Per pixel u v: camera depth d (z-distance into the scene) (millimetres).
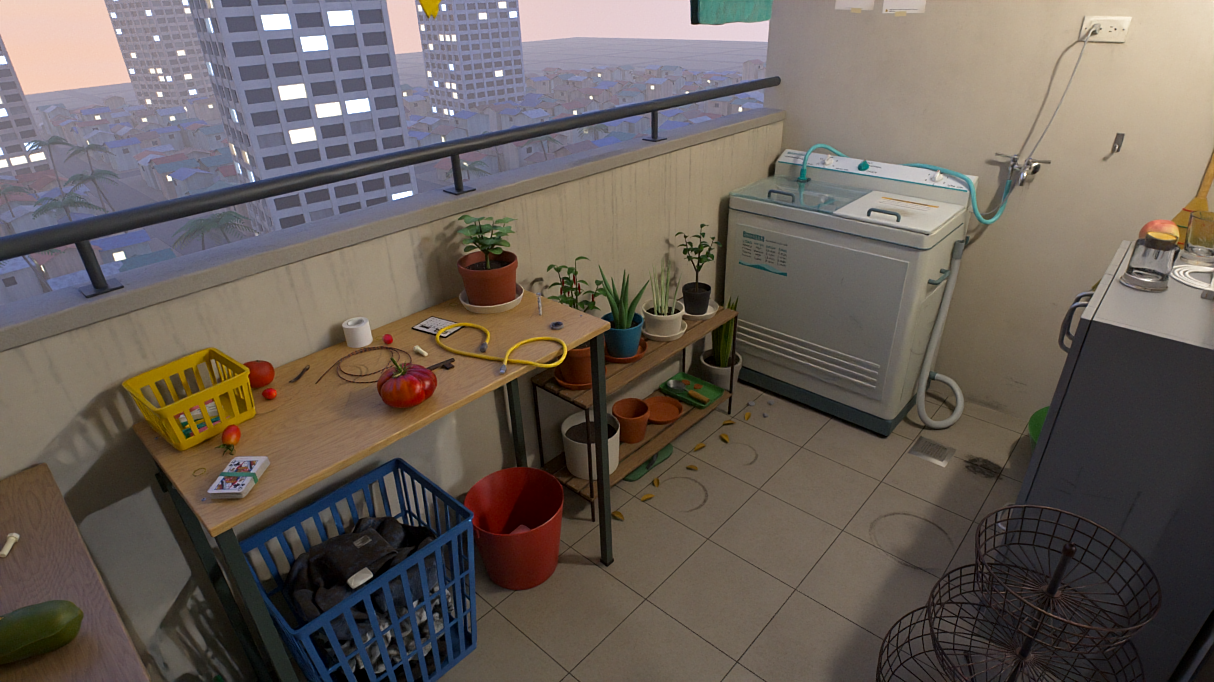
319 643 1697
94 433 1177
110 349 1157
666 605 1780
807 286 2373
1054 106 2046
